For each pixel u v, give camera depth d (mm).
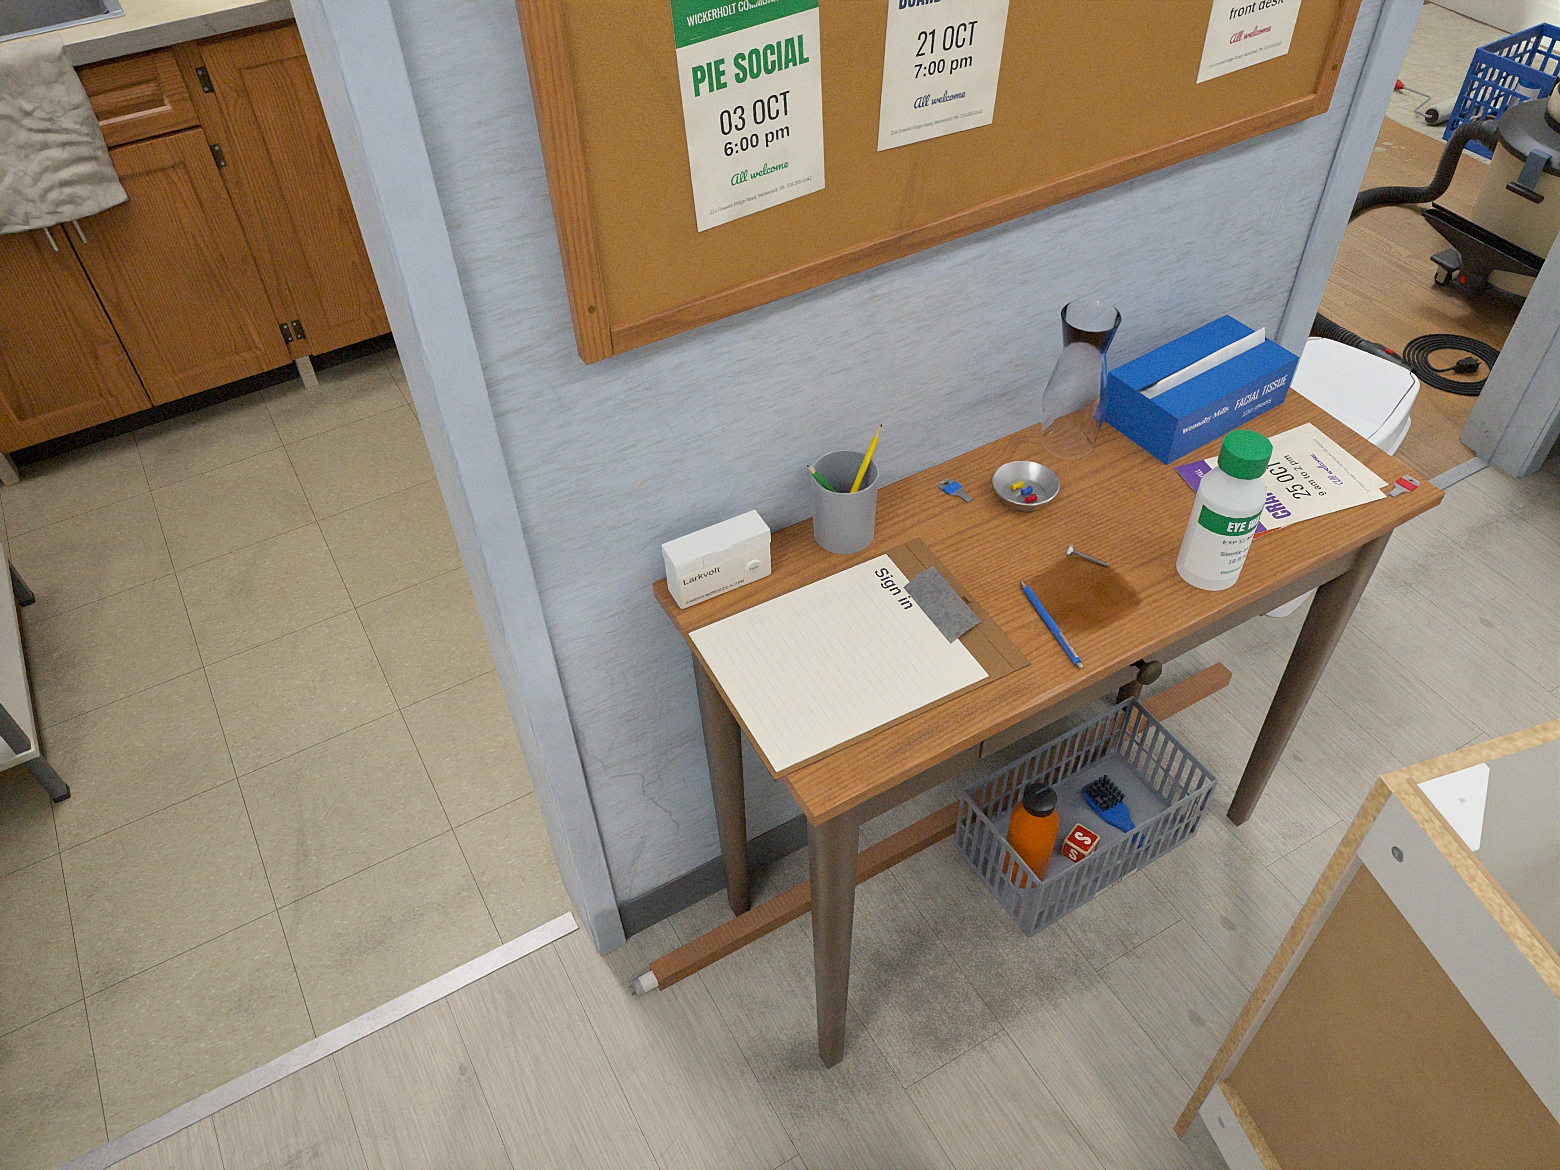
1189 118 1372
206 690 2315
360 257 2803
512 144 1000
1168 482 1521
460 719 2248
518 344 1126
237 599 2483
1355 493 1493
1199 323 1661
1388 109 3858
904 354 1401
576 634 1420
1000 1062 1774
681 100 1037
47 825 2111
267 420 2899
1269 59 1377
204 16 2315
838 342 1335
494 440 1167
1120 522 1473
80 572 2552
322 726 2246
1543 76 3385
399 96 918
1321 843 2012
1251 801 1988
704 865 1906
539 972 1894
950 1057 1781
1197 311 1641
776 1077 1768
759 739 1254
